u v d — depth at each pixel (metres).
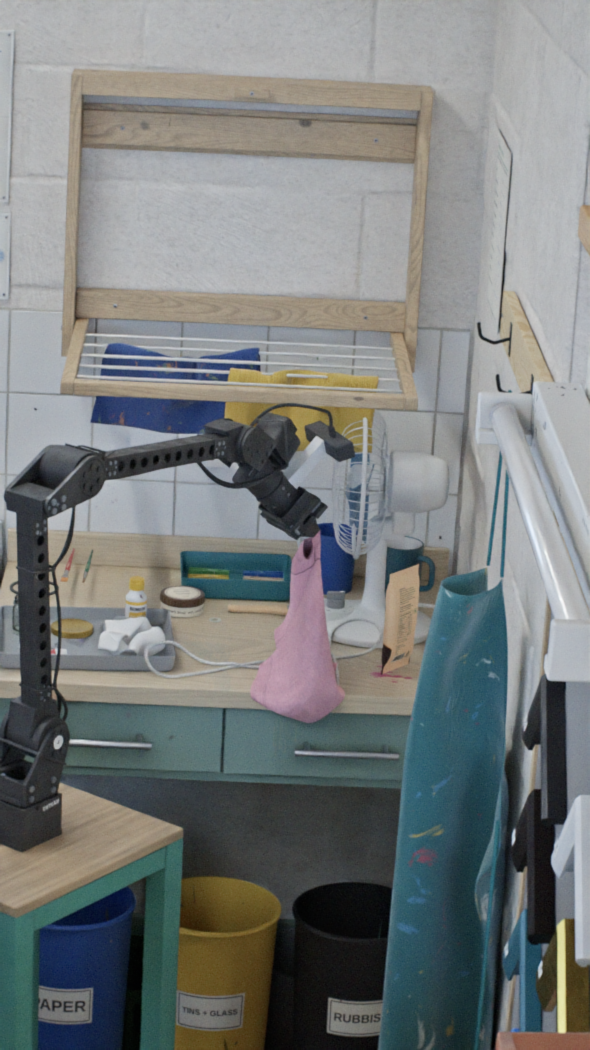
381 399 4.323
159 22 4.587
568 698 2.325
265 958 4.610
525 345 3.776
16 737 3.904
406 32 4.603
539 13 3.927
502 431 2.369
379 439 4.454
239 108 4.640
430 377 4.790
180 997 4.593
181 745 4.377
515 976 2.588
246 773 4.395
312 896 4.721
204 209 4.695
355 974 4.567
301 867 5.103
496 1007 3.929
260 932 4.573
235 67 4.614
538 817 2.369
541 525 2.106
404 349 4.622
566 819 2.299
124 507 4.857
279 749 4.382
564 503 2.209
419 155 4.590
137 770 4.410
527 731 2.441
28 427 4.806
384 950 4.560
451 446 4.832
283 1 4.579
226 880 4.743
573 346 3.495
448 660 3.737
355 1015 4.596
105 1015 4.622
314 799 5.056
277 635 4.419
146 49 4.605
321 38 4.599
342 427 4.485
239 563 4.859
